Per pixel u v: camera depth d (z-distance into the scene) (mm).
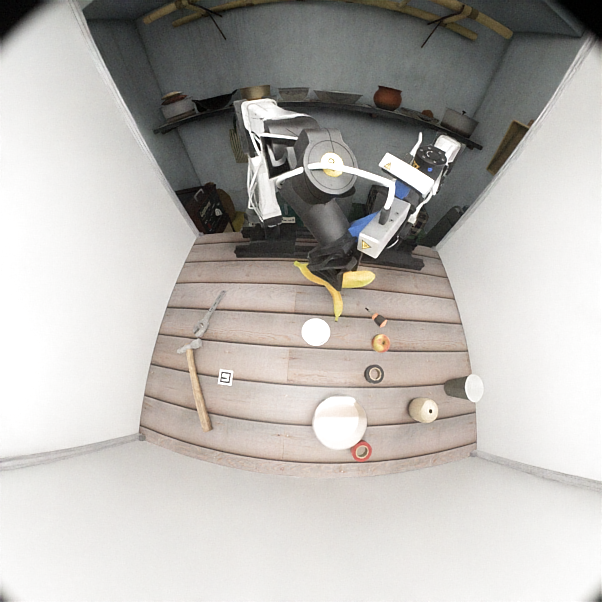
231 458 410
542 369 233
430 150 184
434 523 169
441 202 1094
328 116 822
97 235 279
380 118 770
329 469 400
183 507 203
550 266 214
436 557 102
